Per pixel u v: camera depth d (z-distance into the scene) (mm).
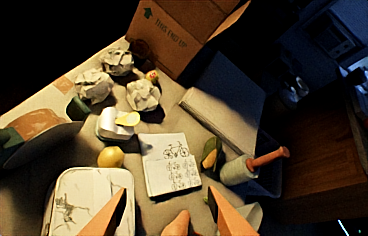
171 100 819
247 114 989
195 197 668
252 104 1055
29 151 424
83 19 1776
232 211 158
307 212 1587
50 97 580
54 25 1588
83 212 425
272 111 2156
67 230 398
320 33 2998
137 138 661
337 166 1401
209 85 941
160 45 794
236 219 148
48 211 432
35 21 1524
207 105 866
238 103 993
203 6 626
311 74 3532
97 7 1933
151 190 587
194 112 815
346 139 1478
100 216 148
